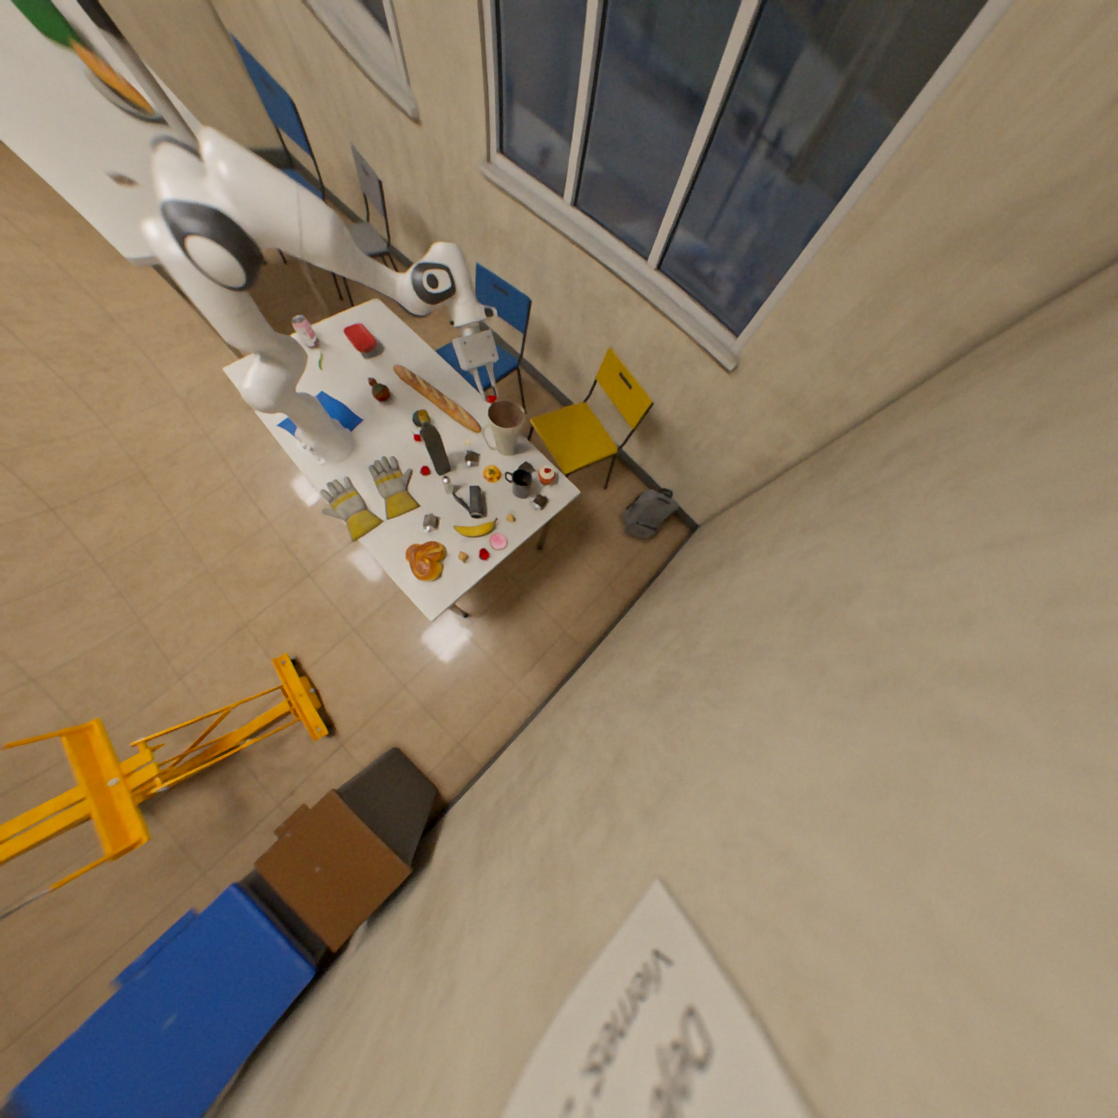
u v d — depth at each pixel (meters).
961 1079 0.141
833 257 0.775
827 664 0.411
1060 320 0.523
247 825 1.140
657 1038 0.212
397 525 0.985
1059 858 0.157
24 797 1.015
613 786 0.584
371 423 1.060
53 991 0.934
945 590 0.331
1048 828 0.165
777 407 1.203
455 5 0.961
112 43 1.043
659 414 1.668
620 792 0.553
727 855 0.309
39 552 1.214
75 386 1.442
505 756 1.336
